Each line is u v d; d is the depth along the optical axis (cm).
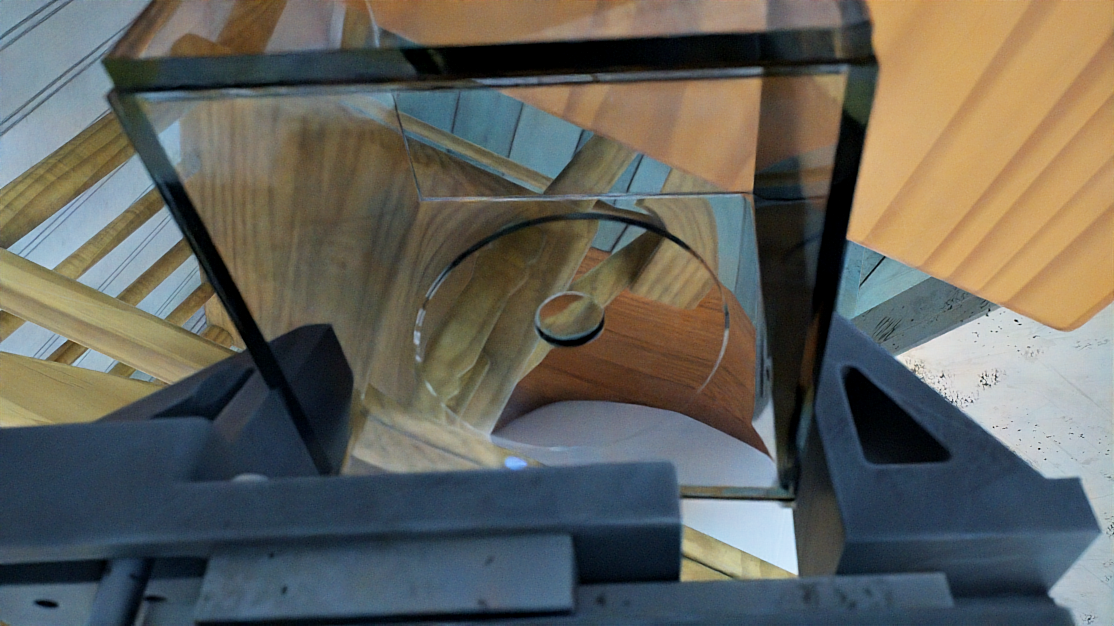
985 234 21.8
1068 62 18.1
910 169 21.1
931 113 19.9
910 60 19.2
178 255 63.6
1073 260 21.5
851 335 13.5
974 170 20.6
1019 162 20.1
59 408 37.2
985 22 18.1
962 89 19.3
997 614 8.1
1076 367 44.2
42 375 37.8
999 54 18.5
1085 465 49.0
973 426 12.2
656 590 9.3
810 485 13.3
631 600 9.3
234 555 9.5
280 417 12.6
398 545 9.4
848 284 62.3
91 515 9.7
